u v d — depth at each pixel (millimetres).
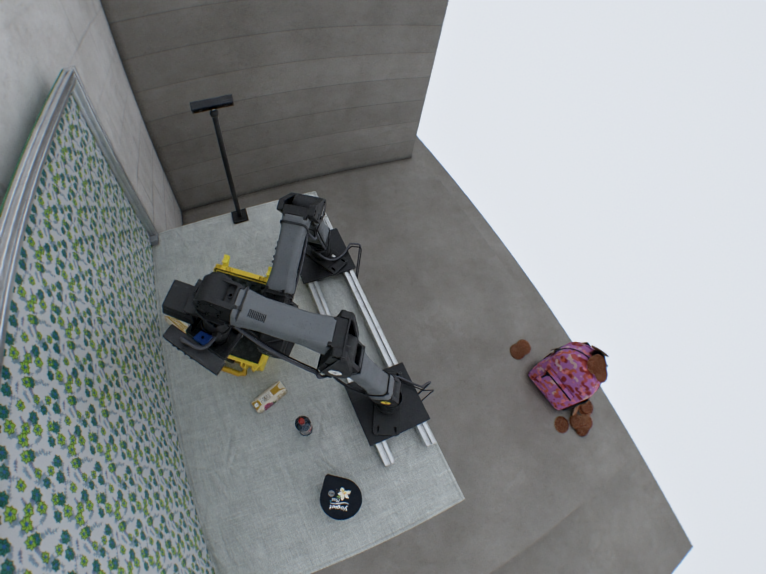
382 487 829
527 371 1889
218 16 1380
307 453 859
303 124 2149
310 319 563
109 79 1121
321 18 1606
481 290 2174
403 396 942
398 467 862
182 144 1865
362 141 2484
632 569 1696
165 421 789
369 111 2278
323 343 550
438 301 2094
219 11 1362
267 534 729
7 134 459
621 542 1807
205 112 1774
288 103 1972
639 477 2076
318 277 1129
